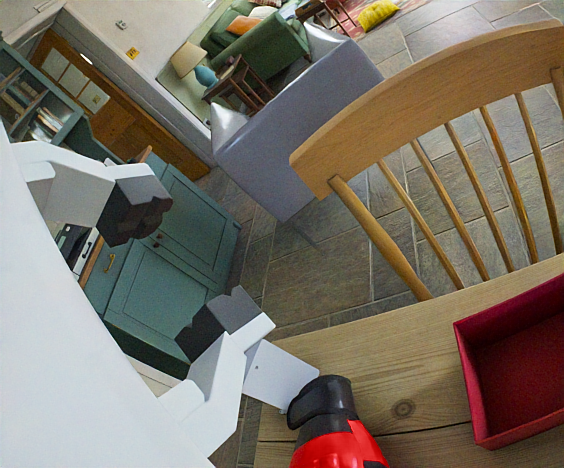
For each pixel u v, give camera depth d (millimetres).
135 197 95
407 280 651
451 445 337
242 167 1449
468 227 1364
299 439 398
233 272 2250
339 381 423
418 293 666
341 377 429
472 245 617
